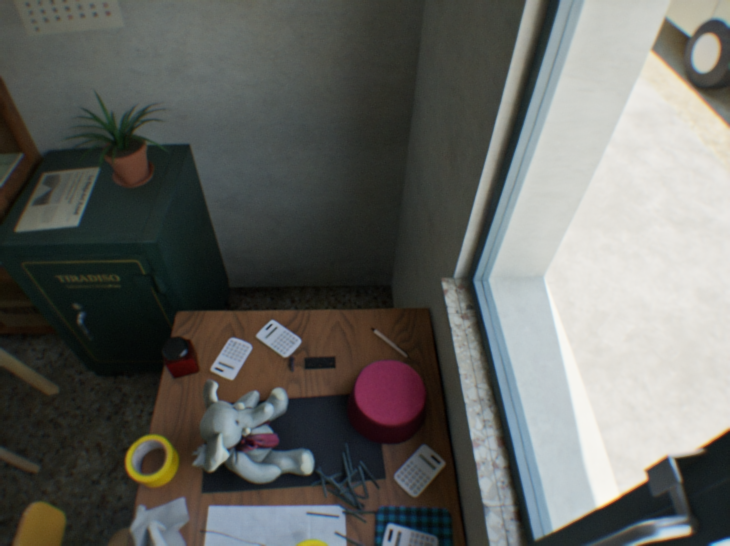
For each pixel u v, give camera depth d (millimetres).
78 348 1754
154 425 1073
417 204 1532
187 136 1628
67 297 1501
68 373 1961
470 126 902
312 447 1050
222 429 882
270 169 1760
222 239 2040
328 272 2241
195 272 1698
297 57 1426
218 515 947
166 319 1616
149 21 1306
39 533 893
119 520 1579
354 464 1027
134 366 1871
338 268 2221
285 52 1411
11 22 1258
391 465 1029
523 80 695
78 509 1593
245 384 1152
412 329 1270
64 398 1882
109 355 1799
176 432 1064
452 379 1085
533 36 641
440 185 1184
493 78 756
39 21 1262
